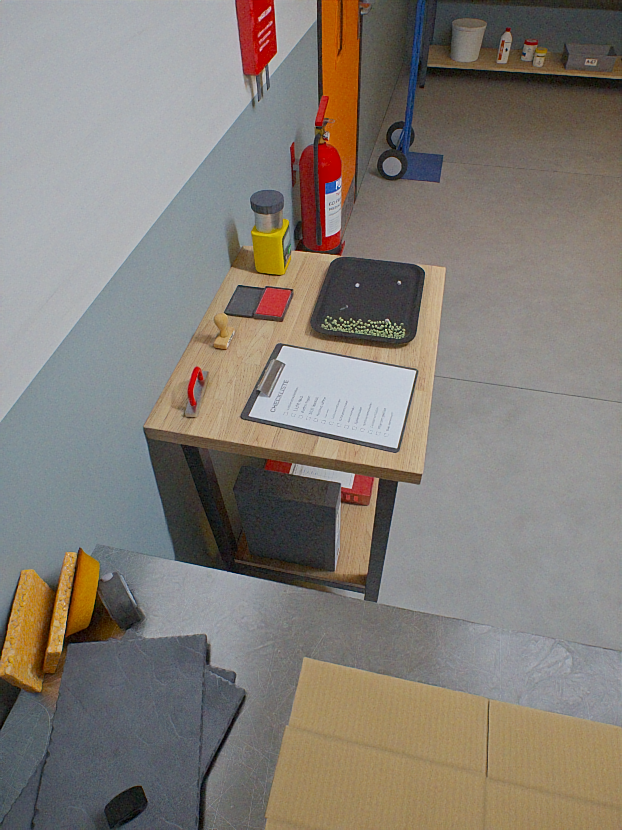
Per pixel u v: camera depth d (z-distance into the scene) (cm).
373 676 74.2
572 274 283.1
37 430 74.6
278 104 157.1
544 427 216.8
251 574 179.1
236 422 105.3
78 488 86.7
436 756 67.7
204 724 69.8
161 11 88.2
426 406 107.0
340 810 64.3
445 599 172.2
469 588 174.3
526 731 69.3
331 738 69.4
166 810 63.2
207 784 66.9
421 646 77.3
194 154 108.9
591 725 69.5
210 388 111.4
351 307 126.9
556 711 71.4
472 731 69.5
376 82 350.7
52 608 80.6
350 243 306.0
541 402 225.5
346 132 272.1
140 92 86.2
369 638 78.2
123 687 72.2
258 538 147.3
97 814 63.0
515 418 220.1
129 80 82.7
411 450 100.0
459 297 272.2
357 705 71.8
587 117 416.6
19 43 60.4
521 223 316.6
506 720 70.2
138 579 84.8
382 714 71.0
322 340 120.2
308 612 80.9
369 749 68.4
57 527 82.6
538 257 293.7
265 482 130.4
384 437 101.6
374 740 69.1
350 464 99.4
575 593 172.3
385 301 128.1
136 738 68.2
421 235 310.0
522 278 281.6
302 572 153.0
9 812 63.7
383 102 403.9
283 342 120.0
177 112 99.2
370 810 64.2
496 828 62.7
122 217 87.1
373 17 299.3
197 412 106.1
